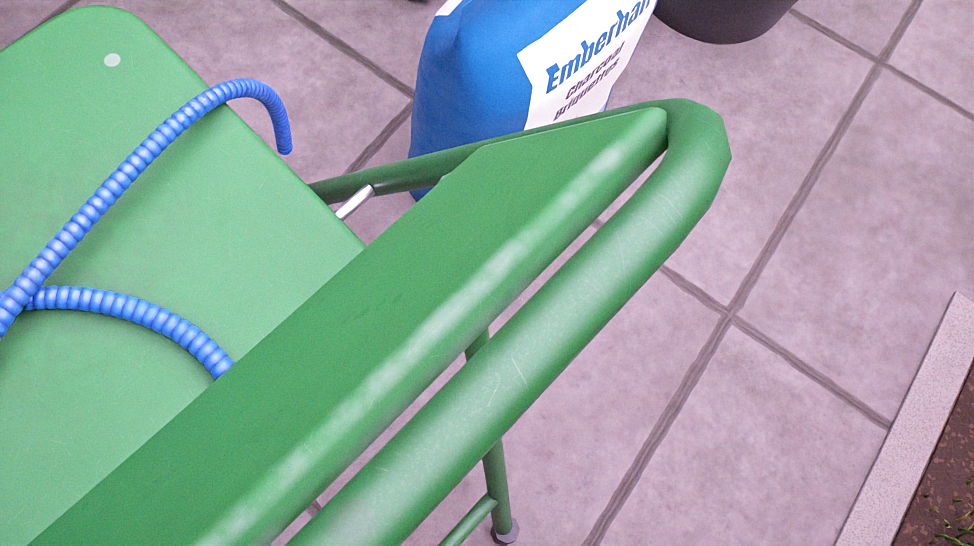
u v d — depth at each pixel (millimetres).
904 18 1371
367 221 1157
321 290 465
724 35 1303
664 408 1060
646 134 376
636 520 997
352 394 318
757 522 1001
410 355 324
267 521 296
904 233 1190
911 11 1379
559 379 1070
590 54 952
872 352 1106
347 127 1225
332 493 995
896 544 991
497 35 880
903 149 1255
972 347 1109
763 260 1160
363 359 339
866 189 1220
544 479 1014
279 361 404
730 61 1314
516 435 1036
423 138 1043
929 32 1360
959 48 1348
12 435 585
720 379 1080
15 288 604
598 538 986
